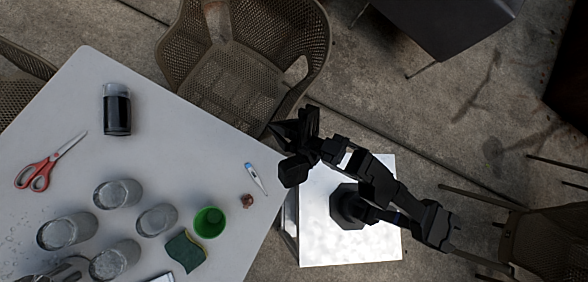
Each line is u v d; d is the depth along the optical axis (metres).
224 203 0.660
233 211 0.661
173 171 0.645
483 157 1.808
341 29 1.722
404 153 1.665
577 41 2.078
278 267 1.361
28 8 1.303
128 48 1.382
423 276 1.544
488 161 1.812
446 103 1.817
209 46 1.016
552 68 2.142
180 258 0.592
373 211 0.750
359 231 0.916
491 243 1.697
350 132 1.601
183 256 0.594
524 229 1.160
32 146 0.586
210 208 0.611
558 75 2.040
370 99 1.677
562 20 2.286
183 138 0.665
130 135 0.637
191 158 0.661
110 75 0.651
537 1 2.252
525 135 1.938
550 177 1.921
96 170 0.607
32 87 0.864
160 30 1.439
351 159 0.373
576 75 1.901
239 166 0.685
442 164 1.718
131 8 1.423
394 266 1.512
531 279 1.185
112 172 0.614
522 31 2.137
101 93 0.639
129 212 0.607
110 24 1.382
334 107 1.606
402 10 1.350
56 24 1.320
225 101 1.010
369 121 1.647
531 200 1.840
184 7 0.805
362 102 1.659
